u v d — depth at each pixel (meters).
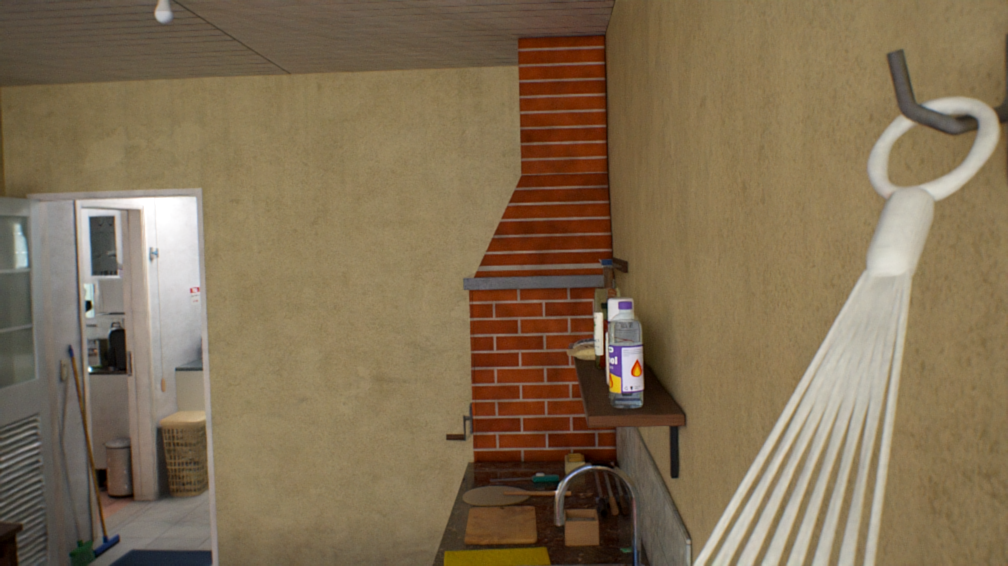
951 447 0.618
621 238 3.365
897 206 0.446
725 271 1.408
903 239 0.433
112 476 6.552
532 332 3.733
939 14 0.620
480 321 3.739
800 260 0.986
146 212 6.458
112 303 6.824
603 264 2.469
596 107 3.934
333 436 4.747
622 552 2.625
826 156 0.885
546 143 3.951
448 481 4.733
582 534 2.692
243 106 4.681
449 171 4.653
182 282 7.110
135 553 5.353
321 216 4.692
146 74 4.534
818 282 0.922
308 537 4.779
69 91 4.716
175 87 4.691
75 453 5.415
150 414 6.468
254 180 4.698
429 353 4.704
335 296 4.710
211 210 4.715
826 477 0.377
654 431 2.429
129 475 6.571
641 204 2.629
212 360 4.754
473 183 4.651
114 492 6.555
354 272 4.700
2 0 3.082
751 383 1.242
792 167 1.009
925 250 0.656
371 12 3.440
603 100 3.931
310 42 3.933
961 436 0.603
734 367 1.355
